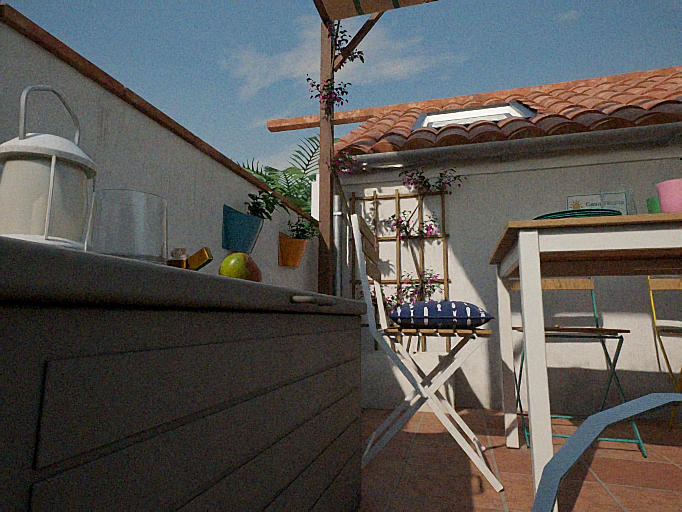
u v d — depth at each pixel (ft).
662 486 4.469
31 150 1.779
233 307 1.746
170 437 1.394
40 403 0.987
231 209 5.452
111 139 3.631
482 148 8.226
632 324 7.695
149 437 1.317
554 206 8.296
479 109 14.443
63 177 1.855
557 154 8.352
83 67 3.316
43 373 0.995
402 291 8.691
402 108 16.904
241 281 1.788
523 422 5.812
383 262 9.020
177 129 4.382
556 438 6.144
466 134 9.476
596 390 7.698
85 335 1.106
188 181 4.639
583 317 7.907
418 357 7.872
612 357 7.704
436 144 8.725
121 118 3.749
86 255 1.052
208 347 1.615
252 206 5.598
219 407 1.694
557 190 8.322
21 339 0.949
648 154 7.946
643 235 3.497
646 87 12.258
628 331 5.547
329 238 8.248
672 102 8.953
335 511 3.106
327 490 2.944
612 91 12.458
